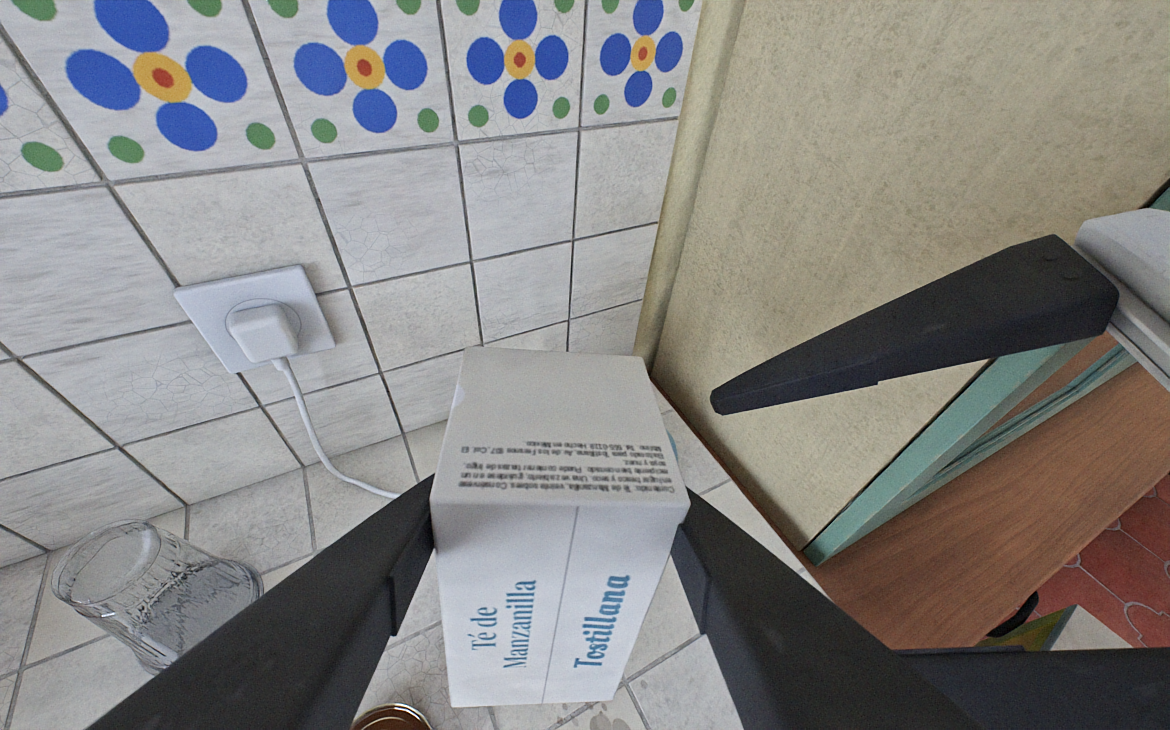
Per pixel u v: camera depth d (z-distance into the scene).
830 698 0.071
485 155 0.369
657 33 0.367
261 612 0.085
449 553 0.125
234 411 0.417
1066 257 0.147
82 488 0.398
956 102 0.277
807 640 0.083
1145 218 0.138
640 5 0.347
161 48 0.249
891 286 0.343
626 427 0.143
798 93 0.363
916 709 0.069
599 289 0.532
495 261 0.440
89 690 0.358
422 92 0.319
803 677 0.074
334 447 0.504
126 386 0.358
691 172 0.494
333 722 0.074
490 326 0.492
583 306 0.538
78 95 0.246
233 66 0.266
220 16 0.251
